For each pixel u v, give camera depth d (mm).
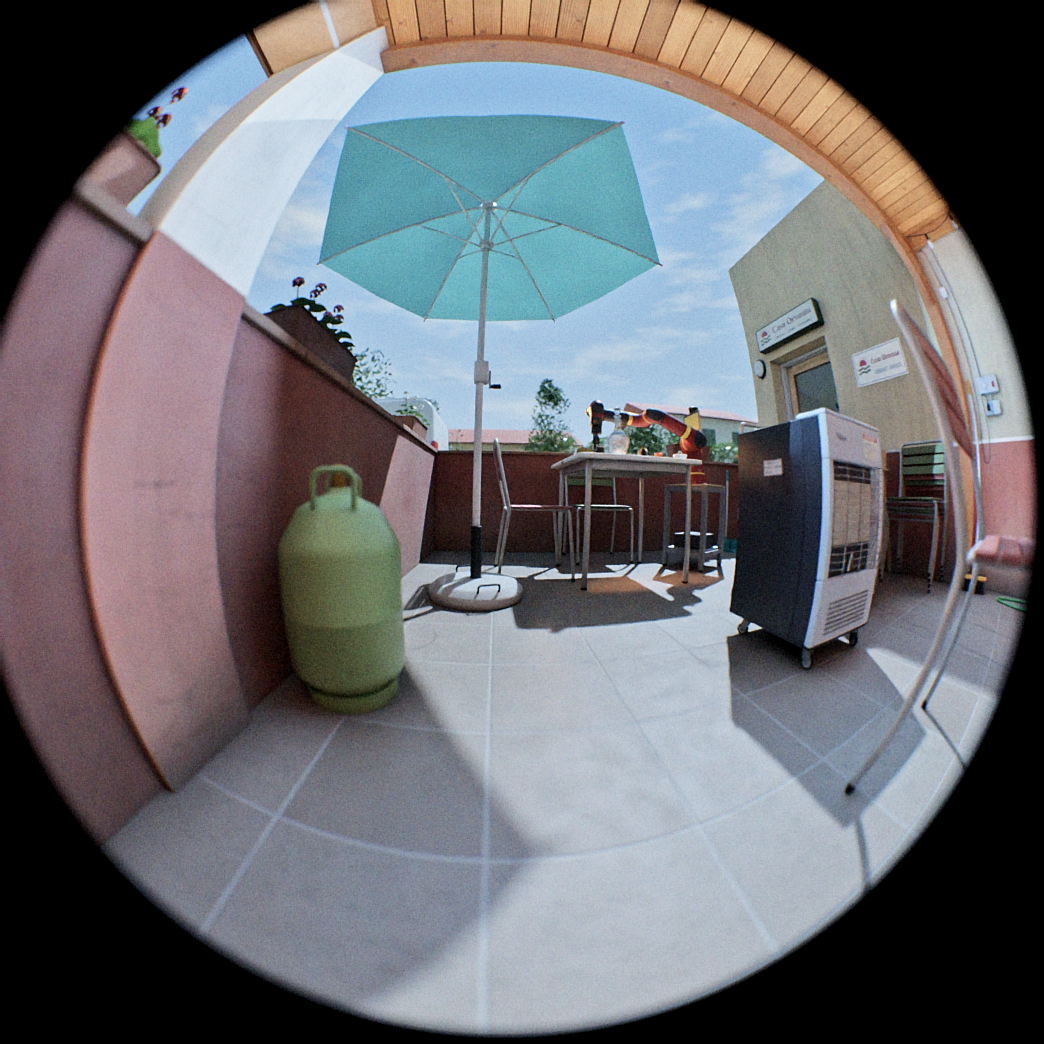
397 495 1849
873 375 1348
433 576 2028
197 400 400
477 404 1618
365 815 331
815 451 655
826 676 553
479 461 1626
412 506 2201
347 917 124
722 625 1102
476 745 557
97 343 158
